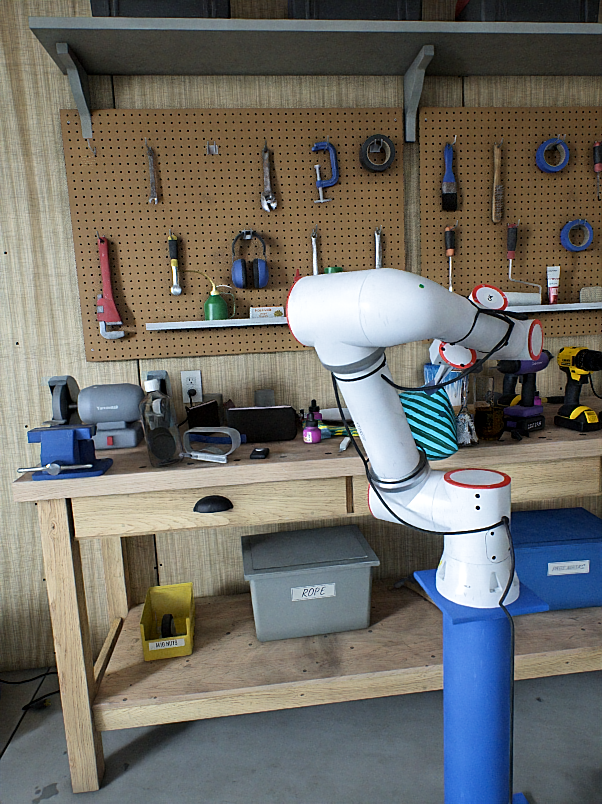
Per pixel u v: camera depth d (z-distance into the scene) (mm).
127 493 1418
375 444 975
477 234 2003
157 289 1901
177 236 1884
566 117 1979
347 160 1913
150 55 1685
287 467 1399
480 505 945
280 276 1943
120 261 1874
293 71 1841
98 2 1554
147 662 1673
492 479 980
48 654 2070
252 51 1689
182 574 2085
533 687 1845
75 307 1902
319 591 1741
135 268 1883
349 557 1759
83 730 1486
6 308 1876
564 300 2078
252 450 1534
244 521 1465
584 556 1816
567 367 1608
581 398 2119
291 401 2037
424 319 773
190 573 2088
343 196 1929
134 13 1572
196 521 1450
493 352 948
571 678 1880
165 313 1916
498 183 1962
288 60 1760
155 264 1889
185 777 1547
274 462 1398
